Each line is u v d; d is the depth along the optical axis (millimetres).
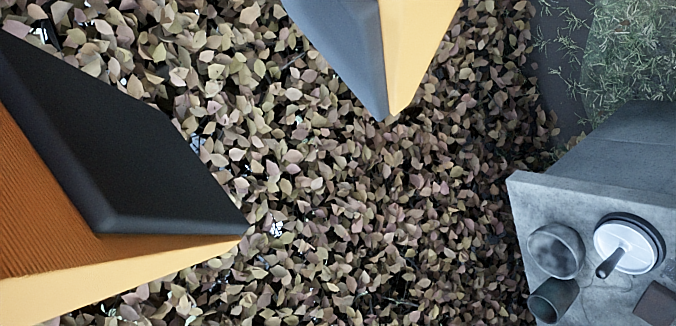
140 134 54
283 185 1096
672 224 973
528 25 1545
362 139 1197
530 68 1662
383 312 1344
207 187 61
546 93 1662
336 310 1547
